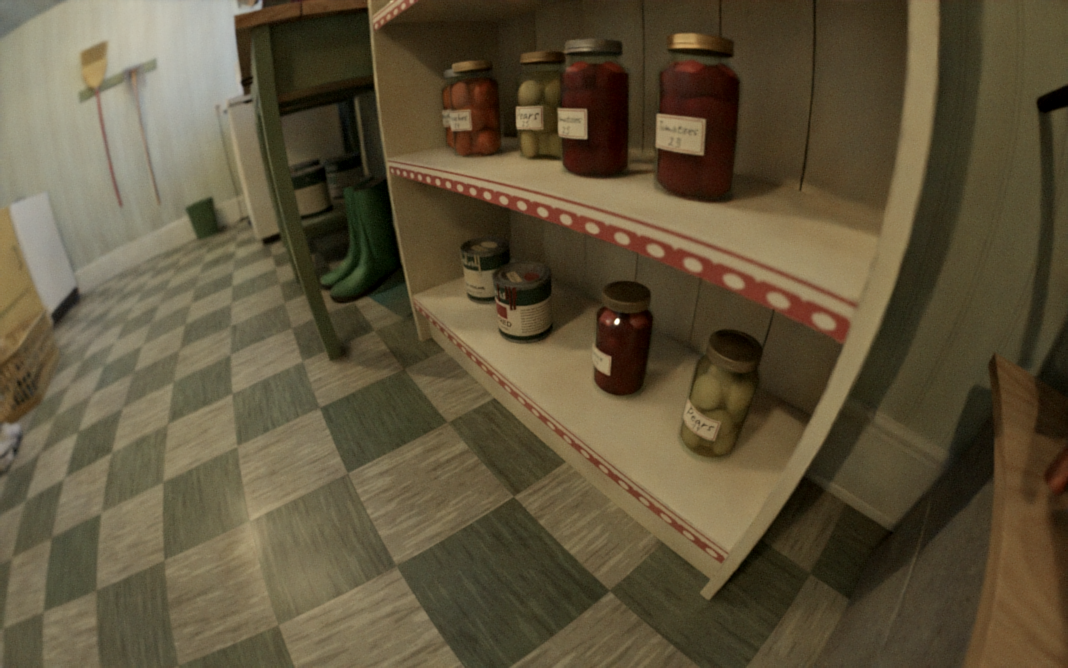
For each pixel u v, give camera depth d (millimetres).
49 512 406
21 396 667
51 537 357
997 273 283
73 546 373
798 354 558
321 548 538
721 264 294
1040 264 223
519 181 470
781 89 419
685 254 318
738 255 279
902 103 298
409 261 923
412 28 669
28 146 985
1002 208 252
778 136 455
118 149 1645
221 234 2307
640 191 417
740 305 618
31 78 760
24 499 390
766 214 357
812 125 409
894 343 442
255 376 924
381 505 622
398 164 740
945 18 208
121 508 503
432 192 886
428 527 590
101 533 433
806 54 366
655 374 684
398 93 726
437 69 752
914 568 267
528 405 668
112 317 1322
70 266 1590
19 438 547
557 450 713
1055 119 143
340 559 525
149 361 985
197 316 1244
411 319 1141
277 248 1826
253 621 402
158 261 2025
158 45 1508
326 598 464
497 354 750
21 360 808
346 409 826
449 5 570
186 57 1726
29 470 473
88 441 638
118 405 783
